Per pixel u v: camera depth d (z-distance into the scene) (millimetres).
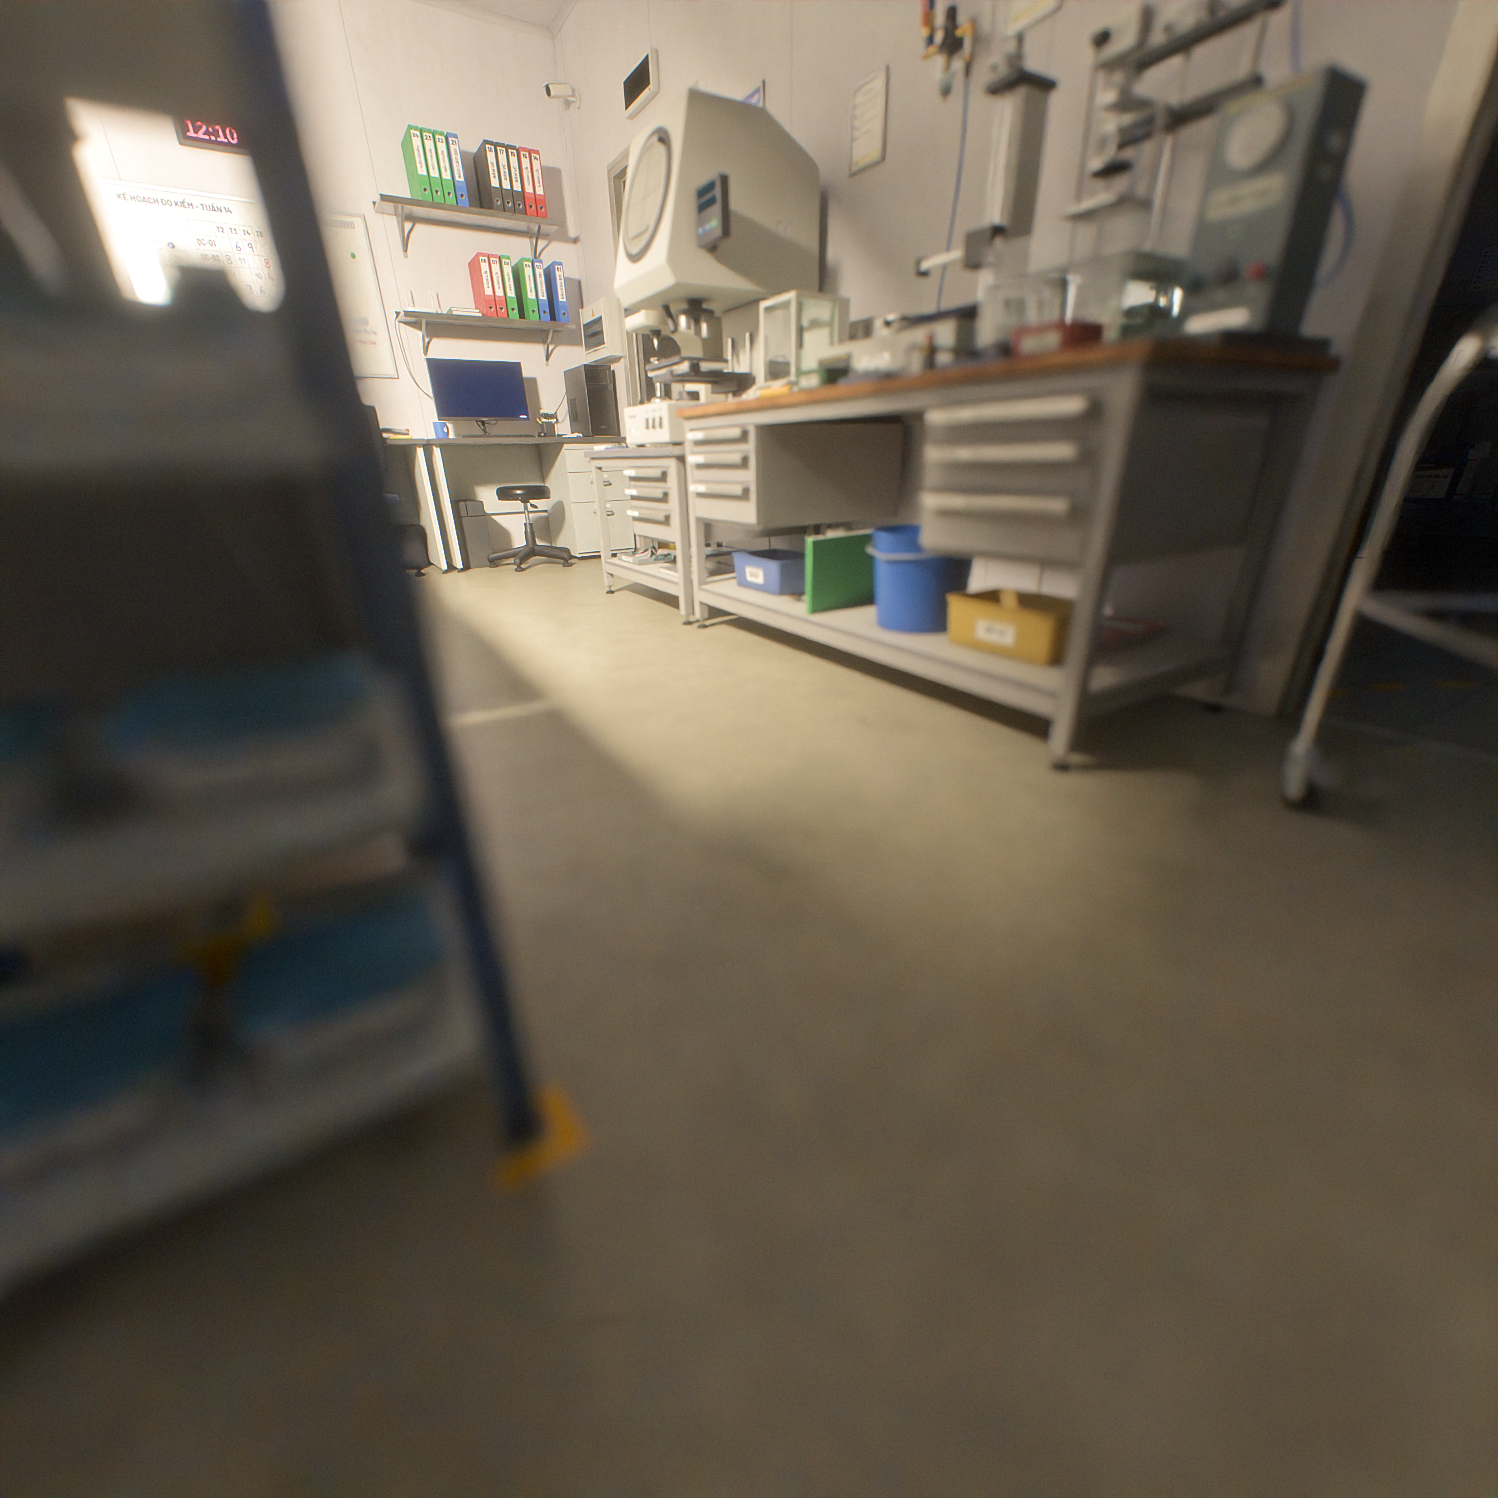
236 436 391
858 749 1555
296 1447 476
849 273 2480
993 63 1572
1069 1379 499
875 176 2284
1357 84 1147
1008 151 1640
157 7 424
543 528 4874
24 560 681
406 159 3755
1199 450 1349
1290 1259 568
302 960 628
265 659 814
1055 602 1668
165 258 674
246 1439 480
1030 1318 534
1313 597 1538
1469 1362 504
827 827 1235
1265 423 1443
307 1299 559
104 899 433
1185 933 946
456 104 3857
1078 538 1264
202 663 784
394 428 3797
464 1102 725
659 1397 495
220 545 757
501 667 2242
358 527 434
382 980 607
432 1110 717
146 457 375
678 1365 512
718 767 1484
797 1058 766
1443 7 1195
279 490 768
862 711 1781
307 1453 473
